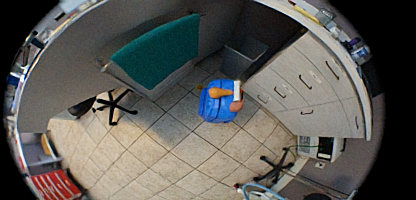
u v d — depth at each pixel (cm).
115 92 98.4
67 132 90.0
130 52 25.5
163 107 95.3
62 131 90.0
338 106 23.6
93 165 83.7
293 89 44.9
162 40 30.2
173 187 82.1
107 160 85.9
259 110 94.5
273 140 89.4
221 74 100.6
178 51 42.7
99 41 18.8
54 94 16.6
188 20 27.4
